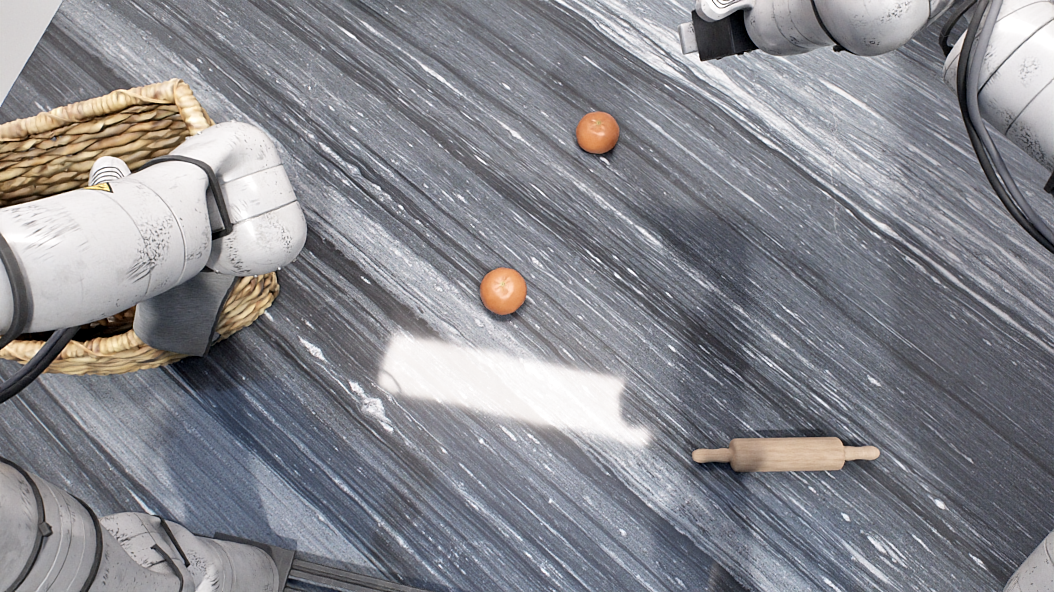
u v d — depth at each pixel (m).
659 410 0.977
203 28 1.214
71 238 0.360
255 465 0.946
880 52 0.479
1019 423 0.972
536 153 1.126
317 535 0.914
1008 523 0.924
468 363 1.000
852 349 1.010
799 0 0.540
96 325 0.984
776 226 1.081
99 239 0.371
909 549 0.912
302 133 1.137
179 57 1.191
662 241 1.071
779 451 0.916
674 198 1.098
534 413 0.974
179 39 1.205
